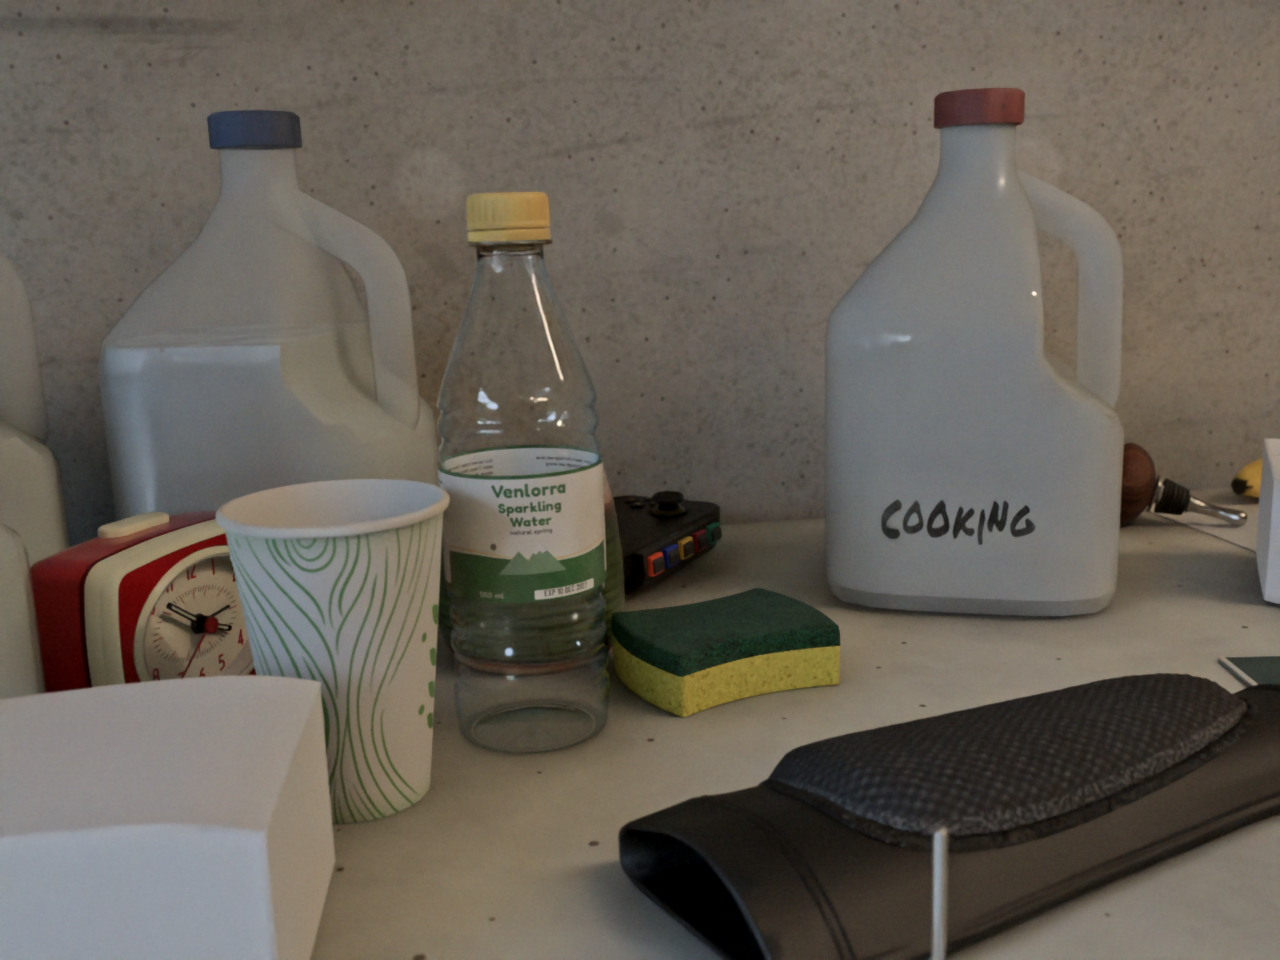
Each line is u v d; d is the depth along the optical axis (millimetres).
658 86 815
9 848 302
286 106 777
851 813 375
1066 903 382
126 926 309
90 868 305
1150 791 408
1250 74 886
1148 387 920
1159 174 889
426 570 441
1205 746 430
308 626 423
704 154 829
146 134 766
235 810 315
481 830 438
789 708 537
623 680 570
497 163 806
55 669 502
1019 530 628
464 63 791
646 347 847
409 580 433
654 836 405
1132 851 394
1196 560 737
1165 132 884
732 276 848
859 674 573
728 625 561
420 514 429
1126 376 915
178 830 305
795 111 834
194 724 365
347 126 786
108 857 305
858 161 848
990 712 431
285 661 430
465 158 802
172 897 309
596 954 363
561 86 804
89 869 305
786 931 337
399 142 793
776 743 502
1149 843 398
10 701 392
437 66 788
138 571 498
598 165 818
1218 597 668
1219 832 412
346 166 790
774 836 364
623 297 838
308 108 780
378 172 794
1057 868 379
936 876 291
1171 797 411
